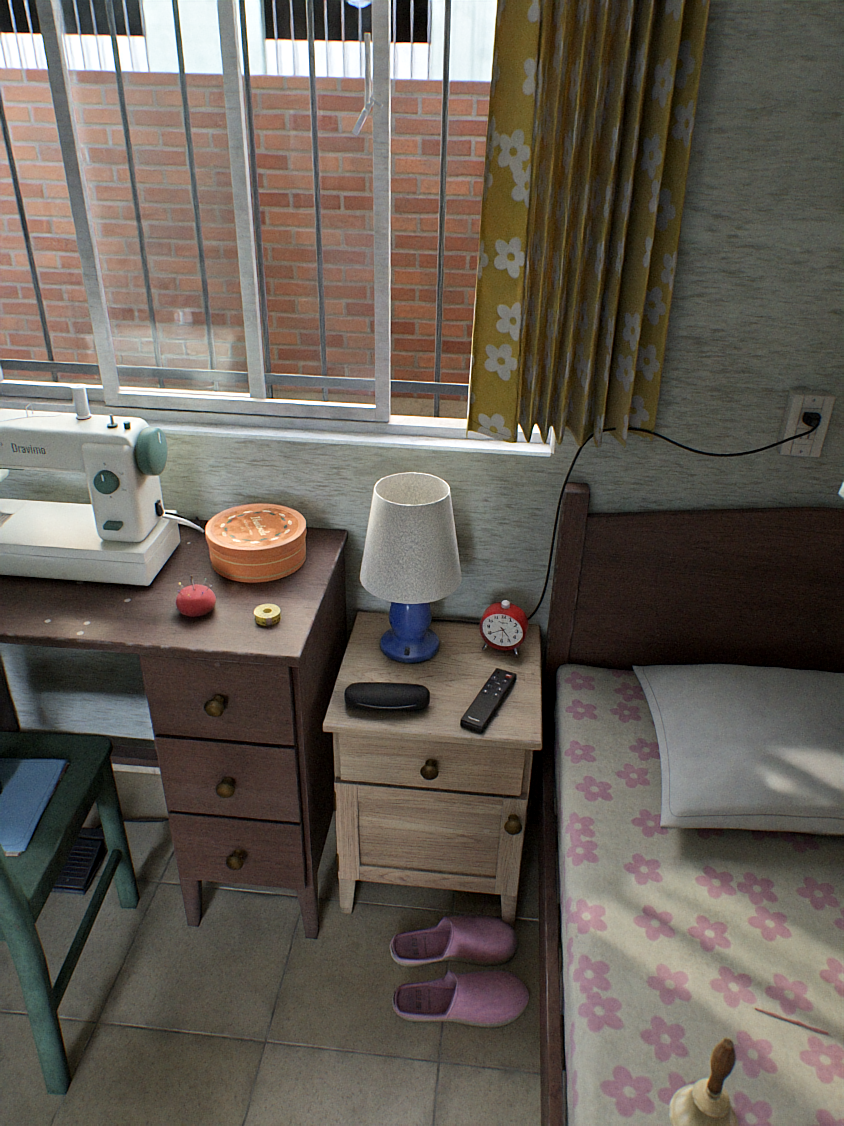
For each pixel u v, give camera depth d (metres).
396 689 1.616
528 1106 1.561
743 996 1.210
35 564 1.590
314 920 1.813
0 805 1.546
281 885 1.737
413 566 1.601
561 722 1.707
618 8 1.285
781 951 1.272
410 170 4.136
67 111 1.523
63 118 1.529
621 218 1.380
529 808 2.104
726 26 1.317
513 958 1.815
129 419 1.545
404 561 1.598
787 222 1.445
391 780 1.659
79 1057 1.619
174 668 1.480
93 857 1.964
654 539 1.716
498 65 1.330
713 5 1.306
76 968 1.774
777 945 1.281
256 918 1.885
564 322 1.523
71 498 1.859
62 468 1.525
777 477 1.672
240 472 1.785
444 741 1.580
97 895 1.706
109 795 1.726
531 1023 1.694
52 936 1.836
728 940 1.286
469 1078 1.601
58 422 1.524
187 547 1.732
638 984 1.221
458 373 4.614
